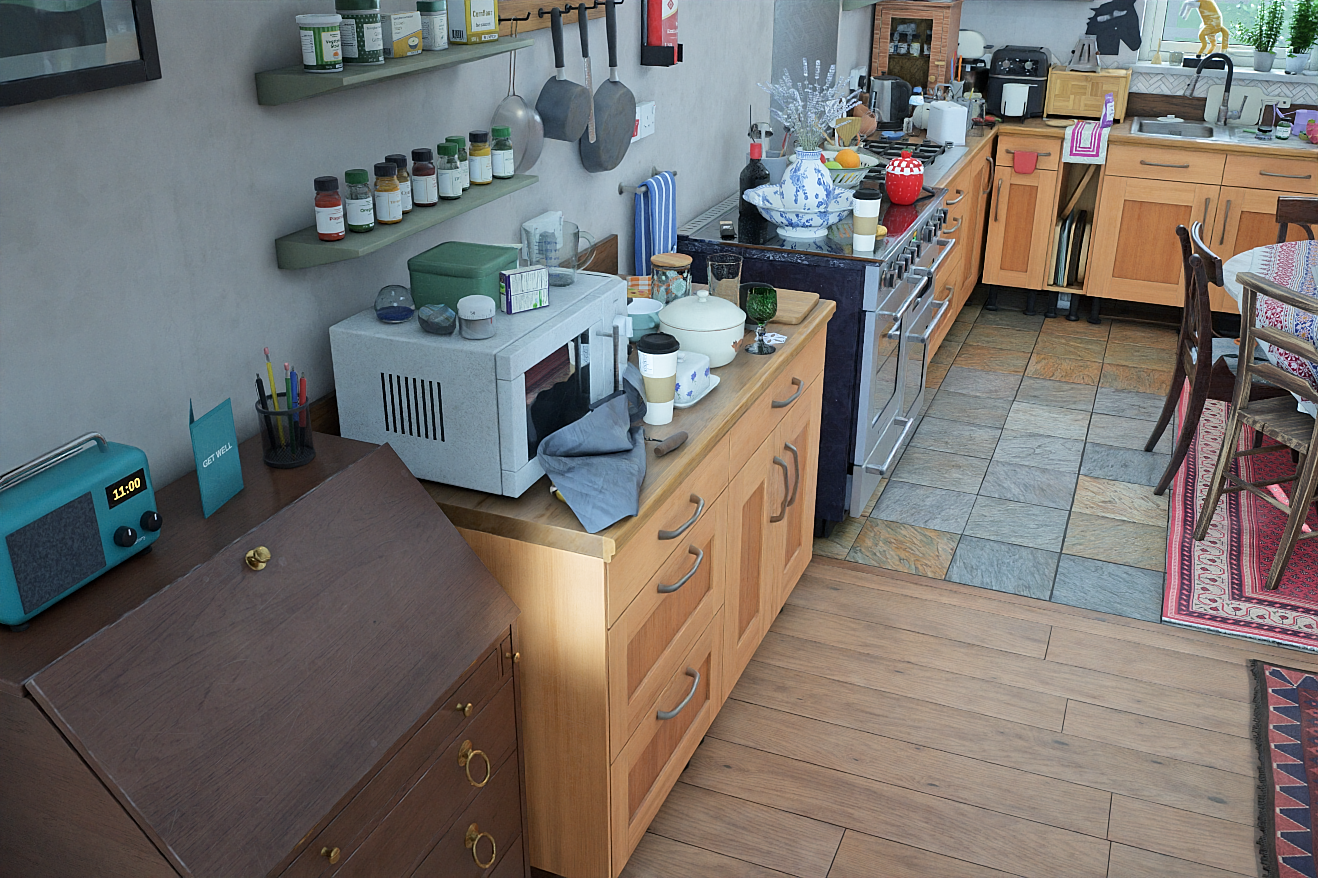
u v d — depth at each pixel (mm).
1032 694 3047
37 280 1568
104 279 1672
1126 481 4173
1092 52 5556
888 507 3993
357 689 1664
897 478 4194
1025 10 5822
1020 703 3013
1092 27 5725
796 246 3466
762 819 2632
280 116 1954
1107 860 2512
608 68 3056
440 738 1810
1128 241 5481
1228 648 3230
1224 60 5452
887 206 3926
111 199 1660
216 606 1570
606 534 1935
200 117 1790
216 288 1883
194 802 1414
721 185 3993
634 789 2300
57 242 1587
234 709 1514
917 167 3882
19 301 1547
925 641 3268
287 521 1724
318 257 1967
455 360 1961
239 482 1804
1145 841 2561
